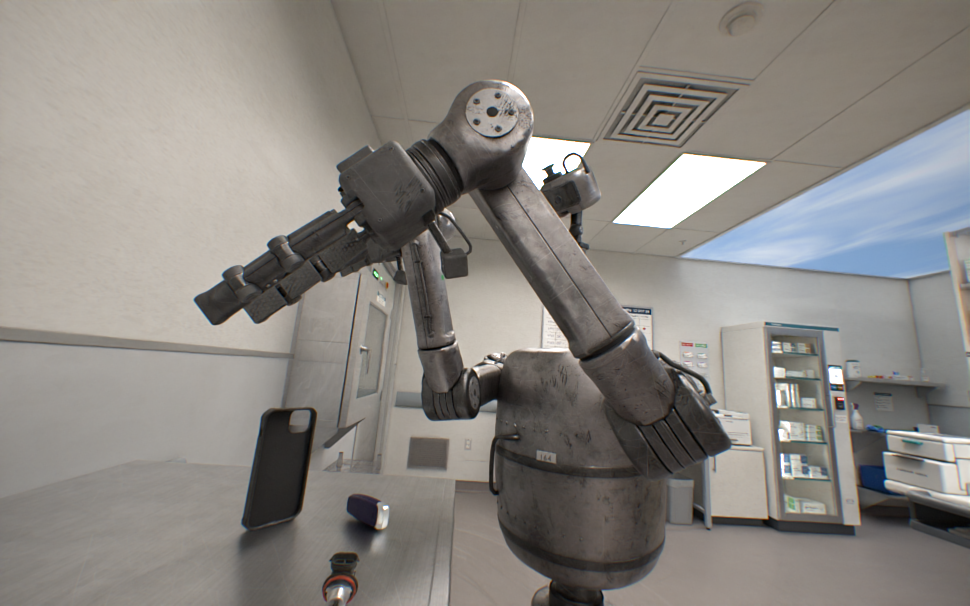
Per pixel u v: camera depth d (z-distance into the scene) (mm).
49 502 519
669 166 2643
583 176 963
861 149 2327
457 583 2180
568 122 2283
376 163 301
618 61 1821
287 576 387
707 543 3006
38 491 553
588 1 1543
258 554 425
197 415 1012
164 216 848
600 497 731
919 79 1794
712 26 1609
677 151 2478
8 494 594
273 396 1420
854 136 2217
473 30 1713
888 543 3297
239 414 1207
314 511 556
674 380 387
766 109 2058
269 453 508
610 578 726
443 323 689
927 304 4463
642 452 380
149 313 831
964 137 2160
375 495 643
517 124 328
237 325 1157
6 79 547
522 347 4177
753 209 3198
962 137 2161
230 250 1092
